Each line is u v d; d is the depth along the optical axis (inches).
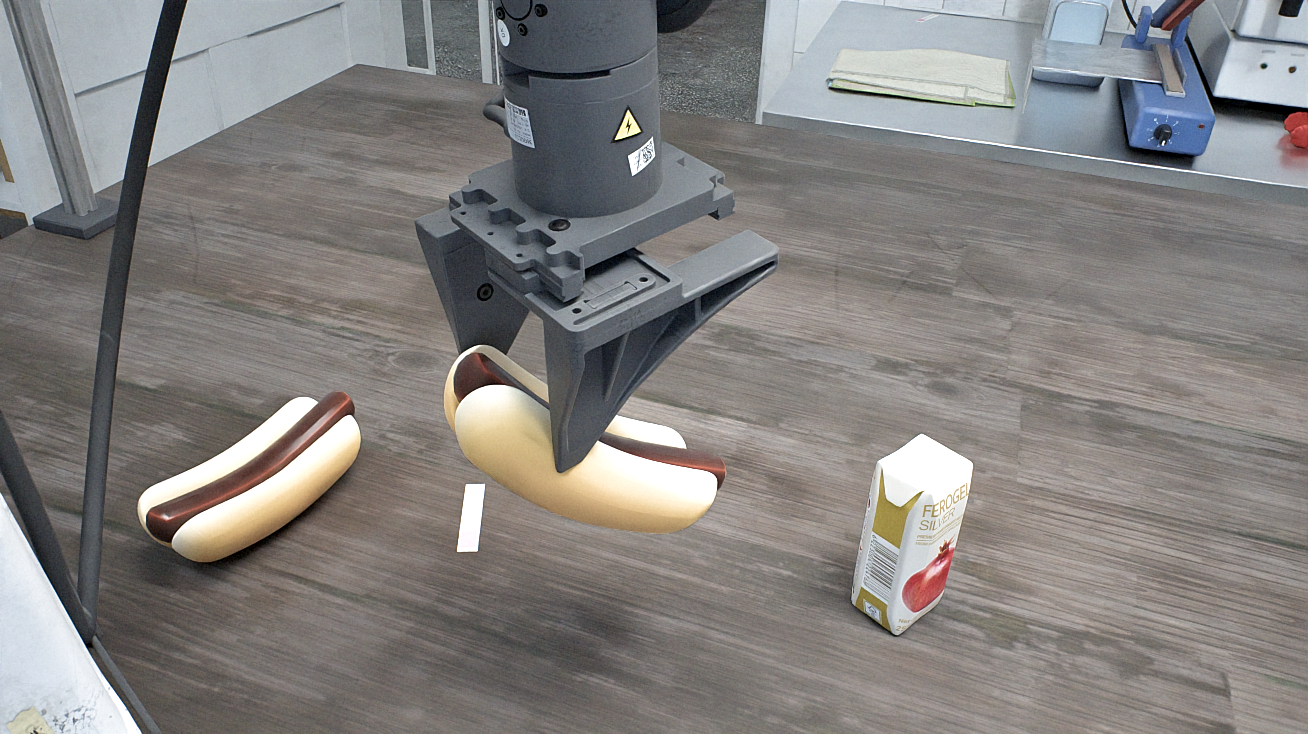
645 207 15.35
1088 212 42.16
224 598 22.97
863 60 58.51
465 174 43.14
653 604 23.28
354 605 22.94
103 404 14.30
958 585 24.12
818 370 31.58
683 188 15.76
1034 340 33.53
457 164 44.00
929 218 41.12
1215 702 21.54
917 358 32.36
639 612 23.06
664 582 23.87
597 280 15.21
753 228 39.78
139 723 20.18
